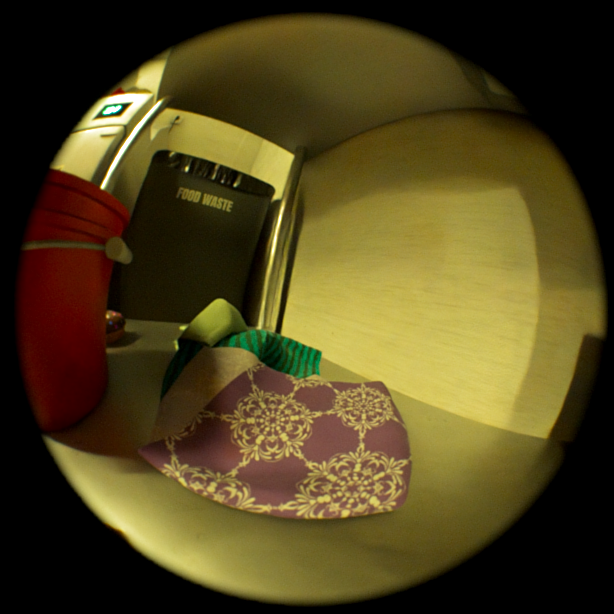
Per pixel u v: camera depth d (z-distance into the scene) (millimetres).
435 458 92
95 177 114
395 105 202
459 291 205
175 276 448
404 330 269
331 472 79
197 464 65
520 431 87
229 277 567
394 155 278
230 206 505
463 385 184
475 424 125
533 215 92
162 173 321
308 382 178
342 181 392
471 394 172
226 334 193
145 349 186
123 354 147
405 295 272
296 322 482
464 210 190
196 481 51
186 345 162
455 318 208
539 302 103
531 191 80
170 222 395
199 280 502
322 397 159
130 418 73
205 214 461
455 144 169
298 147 437
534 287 110
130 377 117
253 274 732
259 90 200
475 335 182
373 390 174
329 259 410
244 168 1065
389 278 296
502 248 149
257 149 1074
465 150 158
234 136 914
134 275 357
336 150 415
